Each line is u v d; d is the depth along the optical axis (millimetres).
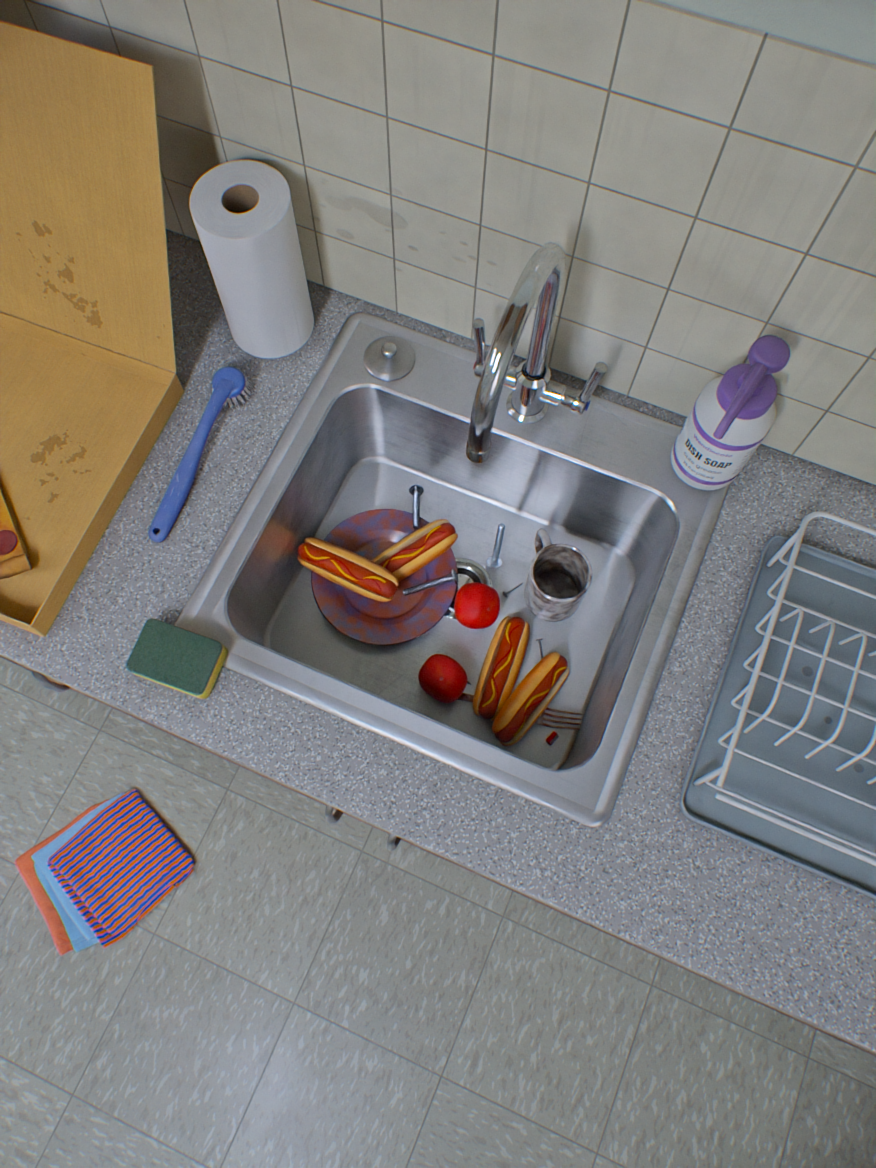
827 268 876
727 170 826
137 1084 1723
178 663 1037
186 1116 1703
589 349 1138
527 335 1166
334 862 1860
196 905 1834
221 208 1019
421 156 967
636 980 1776
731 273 932
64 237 1074
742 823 997
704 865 986
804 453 1144
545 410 1176
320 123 985
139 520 1137
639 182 879
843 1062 1722
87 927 1800
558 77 813
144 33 976
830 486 1143
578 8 748
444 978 1781
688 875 982
